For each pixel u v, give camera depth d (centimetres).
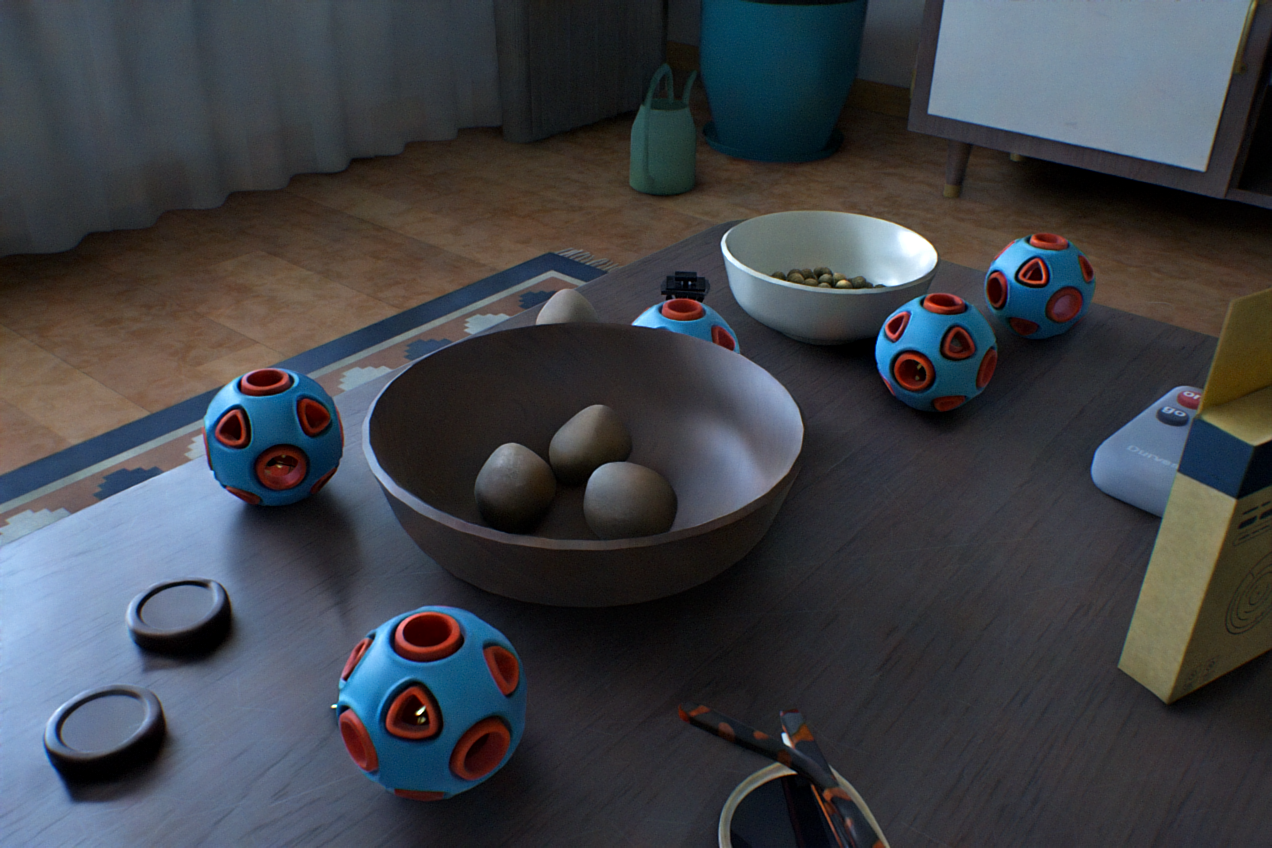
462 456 46.3
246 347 153.2
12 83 159.5
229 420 43.2
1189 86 172.2
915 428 52.3
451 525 36.4
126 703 35.5
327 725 35.9
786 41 212.1
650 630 40.0
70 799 33.2
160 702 35.6
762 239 63.1
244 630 39.6
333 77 198.8
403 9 210.3
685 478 46.2
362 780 34.0
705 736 35.8
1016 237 194.3
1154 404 51.3
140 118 177.8
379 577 42.2
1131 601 42.0
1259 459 33.1
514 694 32.3
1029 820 33.3
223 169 191.9
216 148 187.7
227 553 43.2
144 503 45.9
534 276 174.4
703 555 37.5
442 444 46.1
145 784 33.7
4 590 41.1
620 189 210.4
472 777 31.7
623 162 223.9
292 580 41.9
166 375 146.1
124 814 32.8
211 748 34.9
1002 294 58.8
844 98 225.4
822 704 37.1
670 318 50.2
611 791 33.9
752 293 57.1
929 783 34.4
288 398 43.6
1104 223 201.1
